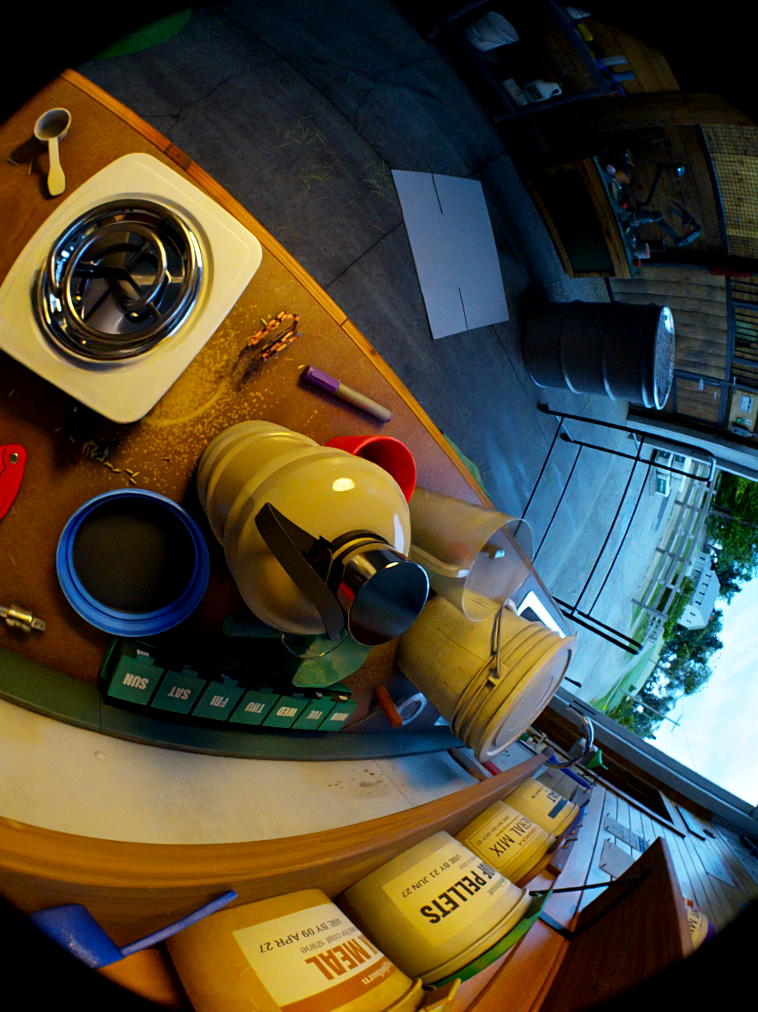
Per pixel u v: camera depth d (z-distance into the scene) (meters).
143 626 0.350
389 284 1.336
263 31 0.433
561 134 1.349
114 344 0.230
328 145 0.914
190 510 0.368
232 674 0.439
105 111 0.119
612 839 0.686
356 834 0.172
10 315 0.152
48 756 0.199
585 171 1.178
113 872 0.059
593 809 0.917
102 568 0.315
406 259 1.331
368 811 0.476
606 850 0.595
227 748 0.422
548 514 2.892
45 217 0.153
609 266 1.705
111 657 0.344
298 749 0.533
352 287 1.251
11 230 0.133
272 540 0.149
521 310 1.871
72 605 0.277
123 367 0.240
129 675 0.315
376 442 0.417
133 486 0.319
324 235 1.096
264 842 0.128
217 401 0.347
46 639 0.286
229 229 0.241
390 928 0.153
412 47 0.746
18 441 0.224
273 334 0.356
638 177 1.305
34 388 0.220
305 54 0.600
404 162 1.111
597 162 1.094
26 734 0.196
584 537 3.742
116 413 0.247
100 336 0.198
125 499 0.316
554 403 2.402
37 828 0.050
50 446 0.249
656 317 1.284
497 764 1.001
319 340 0.390
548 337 1.808
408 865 0.207
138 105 0.444
